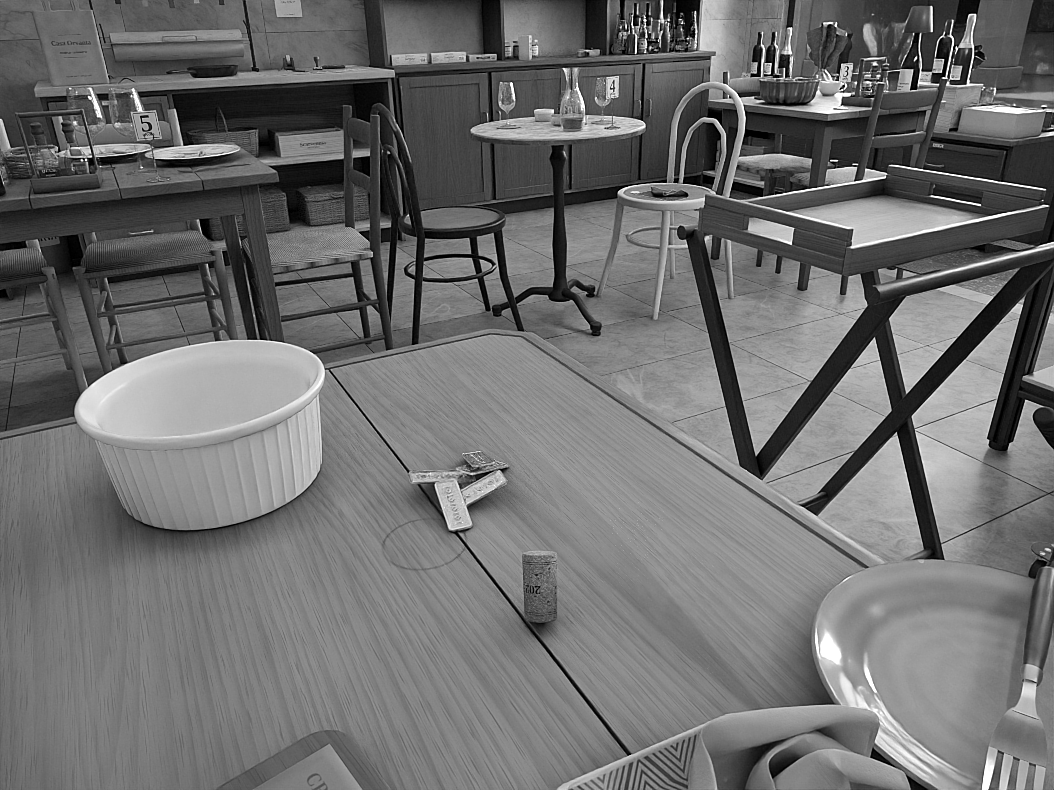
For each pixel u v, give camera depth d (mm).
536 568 511
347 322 3235
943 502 1964
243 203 2178
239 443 602
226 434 585
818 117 3119
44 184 1928
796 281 3595
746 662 488
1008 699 448
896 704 447
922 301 3315
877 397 2503
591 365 2784
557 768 422
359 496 668
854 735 370
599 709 458
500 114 4586
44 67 3844
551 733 443
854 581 521
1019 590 515
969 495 1990
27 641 519
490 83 4948
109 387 675
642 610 533
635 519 629
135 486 611
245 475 617
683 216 4800
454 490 652
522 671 485
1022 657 477
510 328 3131
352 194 2762
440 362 926
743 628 515
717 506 643
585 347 2935
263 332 2845
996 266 1125
